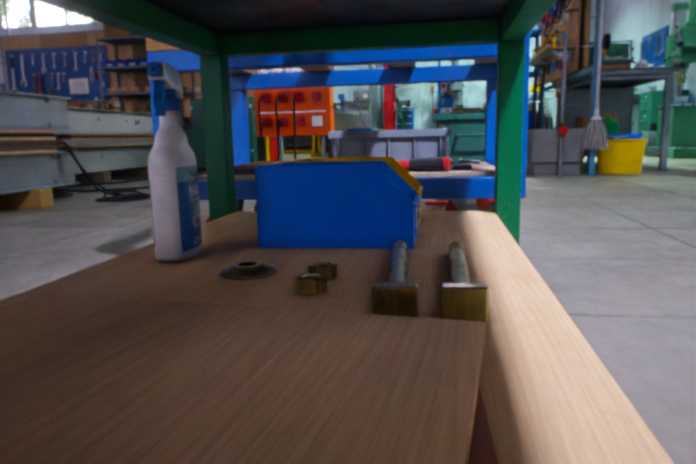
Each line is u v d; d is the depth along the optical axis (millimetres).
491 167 1562
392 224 837
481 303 498
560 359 417
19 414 295
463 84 11696
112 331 424
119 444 264
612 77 4566
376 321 437
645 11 9262
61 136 4427
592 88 4224
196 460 249
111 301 511
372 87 9537
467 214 1186
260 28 1200
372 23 1175
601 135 4160
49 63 8628
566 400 353
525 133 1320
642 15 9398
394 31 1165
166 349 383
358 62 1357
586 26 4564
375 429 271
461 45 1182
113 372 346
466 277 570
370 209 839
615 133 4806
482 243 867
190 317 456
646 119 7881
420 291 609
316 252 830
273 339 399
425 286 628
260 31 1211
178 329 426
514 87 1143
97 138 4717
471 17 1139
